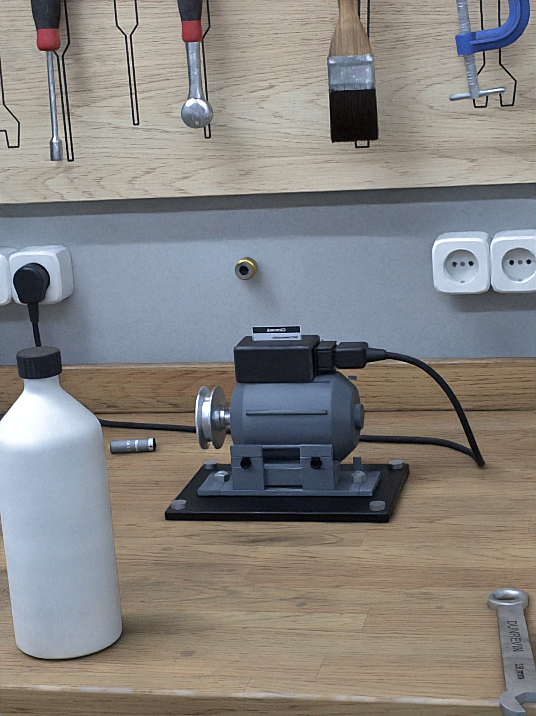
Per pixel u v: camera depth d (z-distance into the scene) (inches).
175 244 74.98
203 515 60.03
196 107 69.85
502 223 71.37
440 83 69.08
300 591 52.70
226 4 70.24
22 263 74.96
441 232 72.08
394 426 70.44
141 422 74.00
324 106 70.44
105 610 48.91
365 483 61.08
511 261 71.29
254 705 45.61
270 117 71.09
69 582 48.00
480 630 48.66
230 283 74.87
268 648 48.48
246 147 71.68
